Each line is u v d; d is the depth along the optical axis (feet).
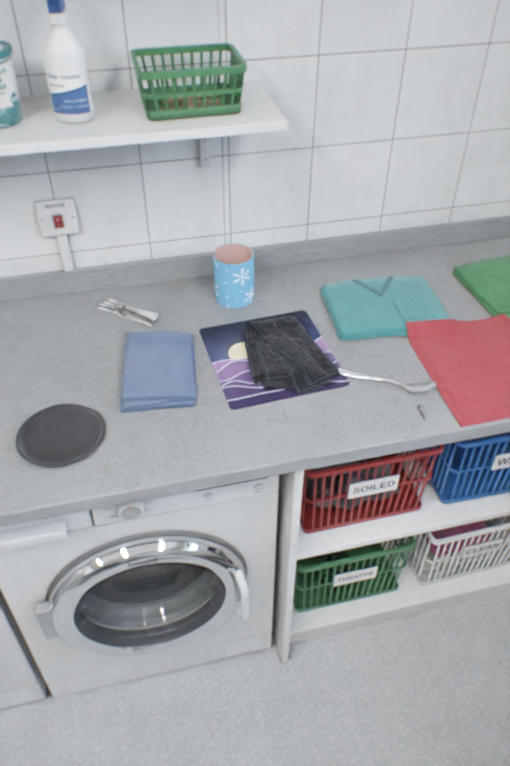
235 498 4.445
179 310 5.113
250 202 5.207
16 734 5.577
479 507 5.425
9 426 4.180
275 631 6.121
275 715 5.703
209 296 5.256
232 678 5.937
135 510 4.168
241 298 5.087
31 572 4.468
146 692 5.841
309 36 4.487
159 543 4.455
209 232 5.296
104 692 5.839
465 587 6.262
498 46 4.850
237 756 5.460
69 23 4.096
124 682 5.905
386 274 5.507
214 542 4.685
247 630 5.750
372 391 4.441
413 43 4.687
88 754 5.465
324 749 5.504
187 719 5.674
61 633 4.787
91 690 5.852
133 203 4.978
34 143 3.758
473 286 5.272
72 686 5.677
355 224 5.578
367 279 5.323
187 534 4.655
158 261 5.275
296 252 5.532
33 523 4.121
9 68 3.731
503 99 5.141
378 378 4.491
